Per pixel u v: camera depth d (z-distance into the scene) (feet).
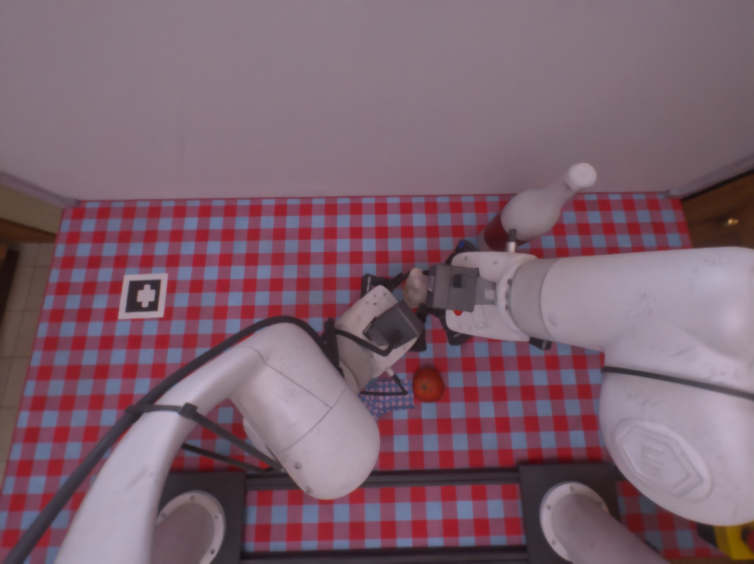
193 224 2.042
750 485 0.418
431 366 1.850
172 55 0.995
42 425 1.763
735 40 0.979
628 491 1.708
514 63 1.052
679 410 0.472
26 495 1.684
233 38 0.942
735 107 1.289
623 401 0.547
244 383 0.605
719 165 1.773
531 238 1.527
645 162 1.725
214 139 1.441
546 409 1.800
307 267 1.981
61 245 2.004
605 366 0.584
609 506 1.615
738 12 0.889
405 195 2.098
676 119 1.360
